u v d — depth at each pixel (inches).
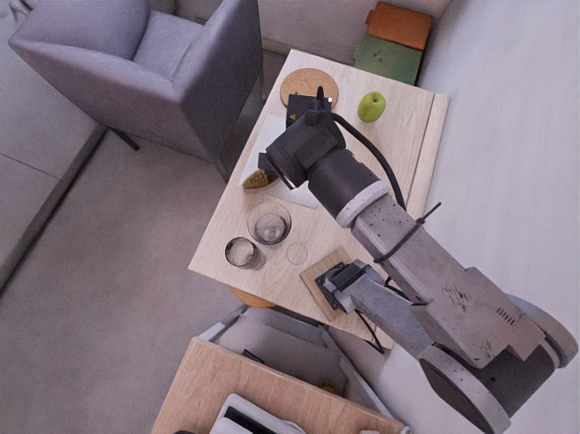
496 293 6.75
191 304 50.44
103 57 32.42
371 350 26.07
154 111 33.72
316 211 25.43
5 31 36.66
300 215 25.29
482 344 6.31
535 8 19.45
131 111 36.28
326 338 39.53
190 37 44.01
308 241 24.58
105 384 46.42
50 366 47.06
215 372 16.87
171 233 54.28
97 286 51.07
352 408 16.44
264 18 60.63
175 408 16.28
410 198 25.94
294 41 63.53
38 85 42.79
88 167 58.14
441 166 25.45
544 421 9.54
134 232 54.20
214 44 33.06
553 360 6.48
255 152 27.13
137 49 44.57
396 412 18.43
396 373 20.20
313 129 8.88
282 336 30.46
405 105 29.07
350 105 28.97
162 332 48.96
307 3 53.85
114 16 38.59
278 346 30.16
